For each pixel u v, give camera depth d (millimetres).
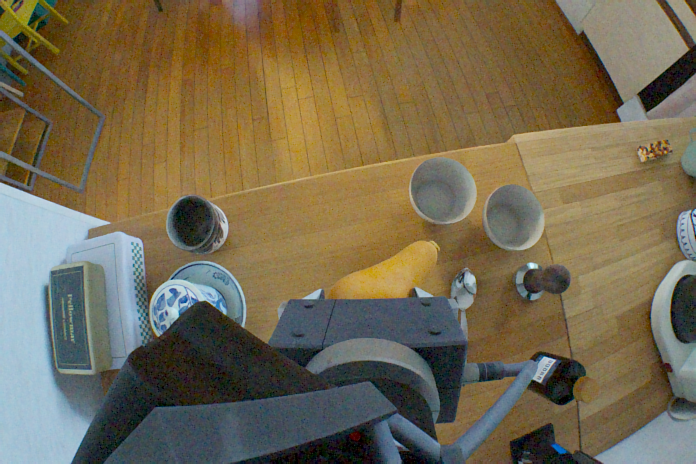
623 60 1325
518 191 449
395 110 1539
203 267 449
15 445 221
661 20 970
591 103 1549
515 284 443
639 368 407
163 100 1598
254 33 1685
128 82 1646
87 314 351
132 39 1736
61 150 1560
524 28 1677
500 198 467
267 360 86
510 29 1672
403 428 82
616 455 351
